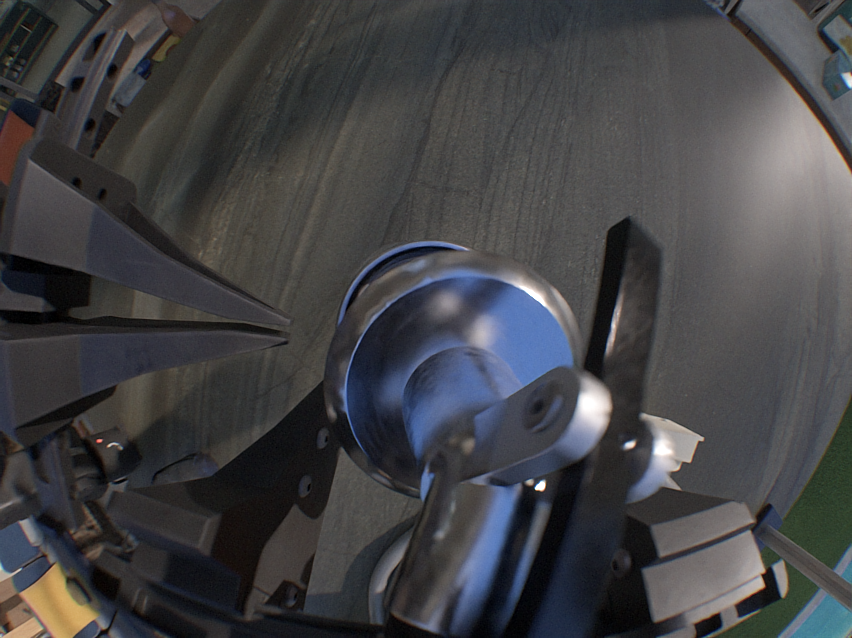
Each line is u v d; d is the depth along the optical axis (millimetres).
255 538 58
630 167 271
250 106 307
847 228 231
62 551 959
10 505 123
